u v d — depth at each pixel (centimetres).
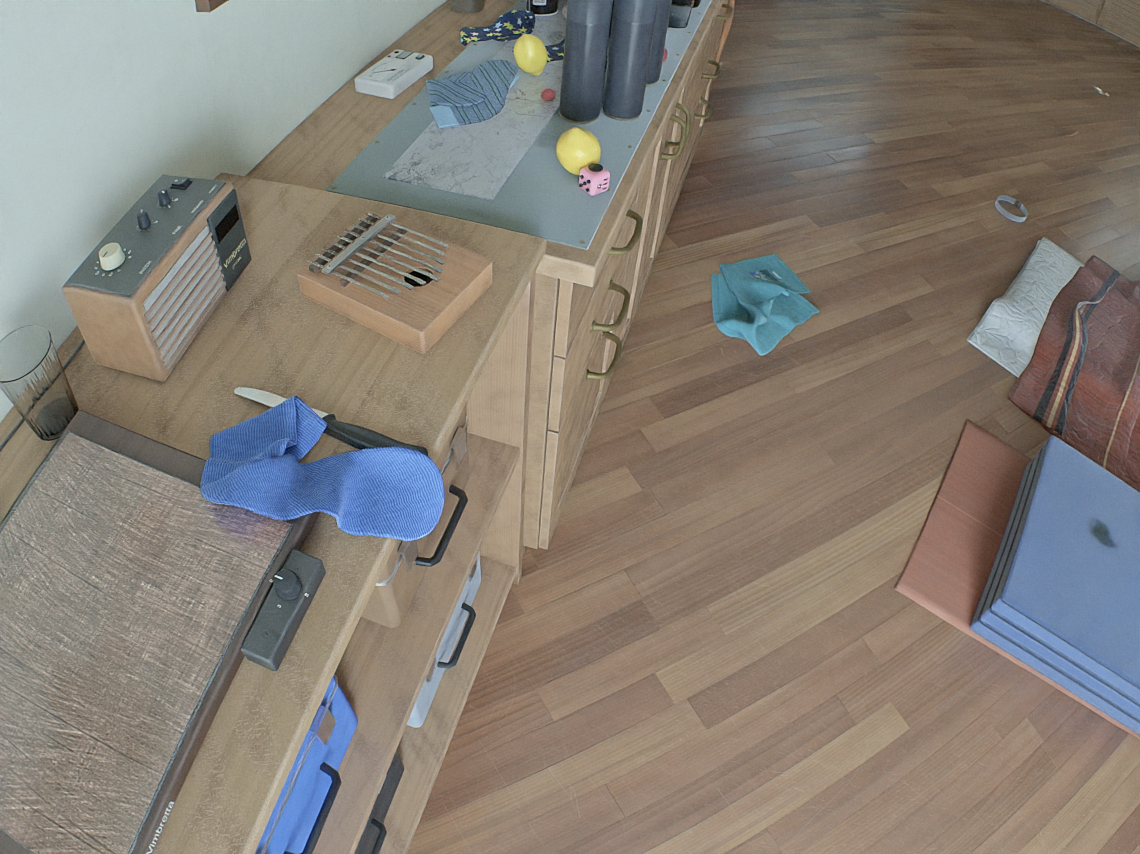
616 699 143.8
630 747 137.9
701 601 158.3
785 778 135.4
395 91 119.9
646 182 153.3
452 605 104.6
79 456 64.7
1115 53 459.2
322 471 69.2
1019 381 207.2
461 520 113.0
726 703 144.6
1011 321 217.0
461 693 134.4
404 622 102.2
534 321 108.3
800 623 156.5
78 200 73.5
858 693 147.1
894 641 154.8
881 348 210.0
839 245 238.0
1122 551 154.3
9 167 61.2
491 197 103.6
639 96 117.5
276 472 64.8
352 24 119.3
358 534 66.4
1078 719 143.3
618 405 188.8
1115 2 479.0
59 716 49.3
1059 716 143.9
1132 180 311.5
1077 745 139.4
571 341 113.4
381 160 108.4
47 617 54.3
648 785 133.4
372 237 86.2
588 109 116.6
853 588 162.4
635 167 112.2
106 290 65.6
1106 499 163.7
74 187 72.1
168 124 84.7
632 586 159.3
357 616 63.0
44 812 44.2
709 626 154.8
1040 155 305.9
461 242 91.9
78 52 64.6
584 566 161.3
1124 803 129.8
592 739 138.4
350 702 94.3
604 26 106.0
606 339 160.6
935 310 223.4
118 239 70.3
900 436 190.6
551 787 131.9
